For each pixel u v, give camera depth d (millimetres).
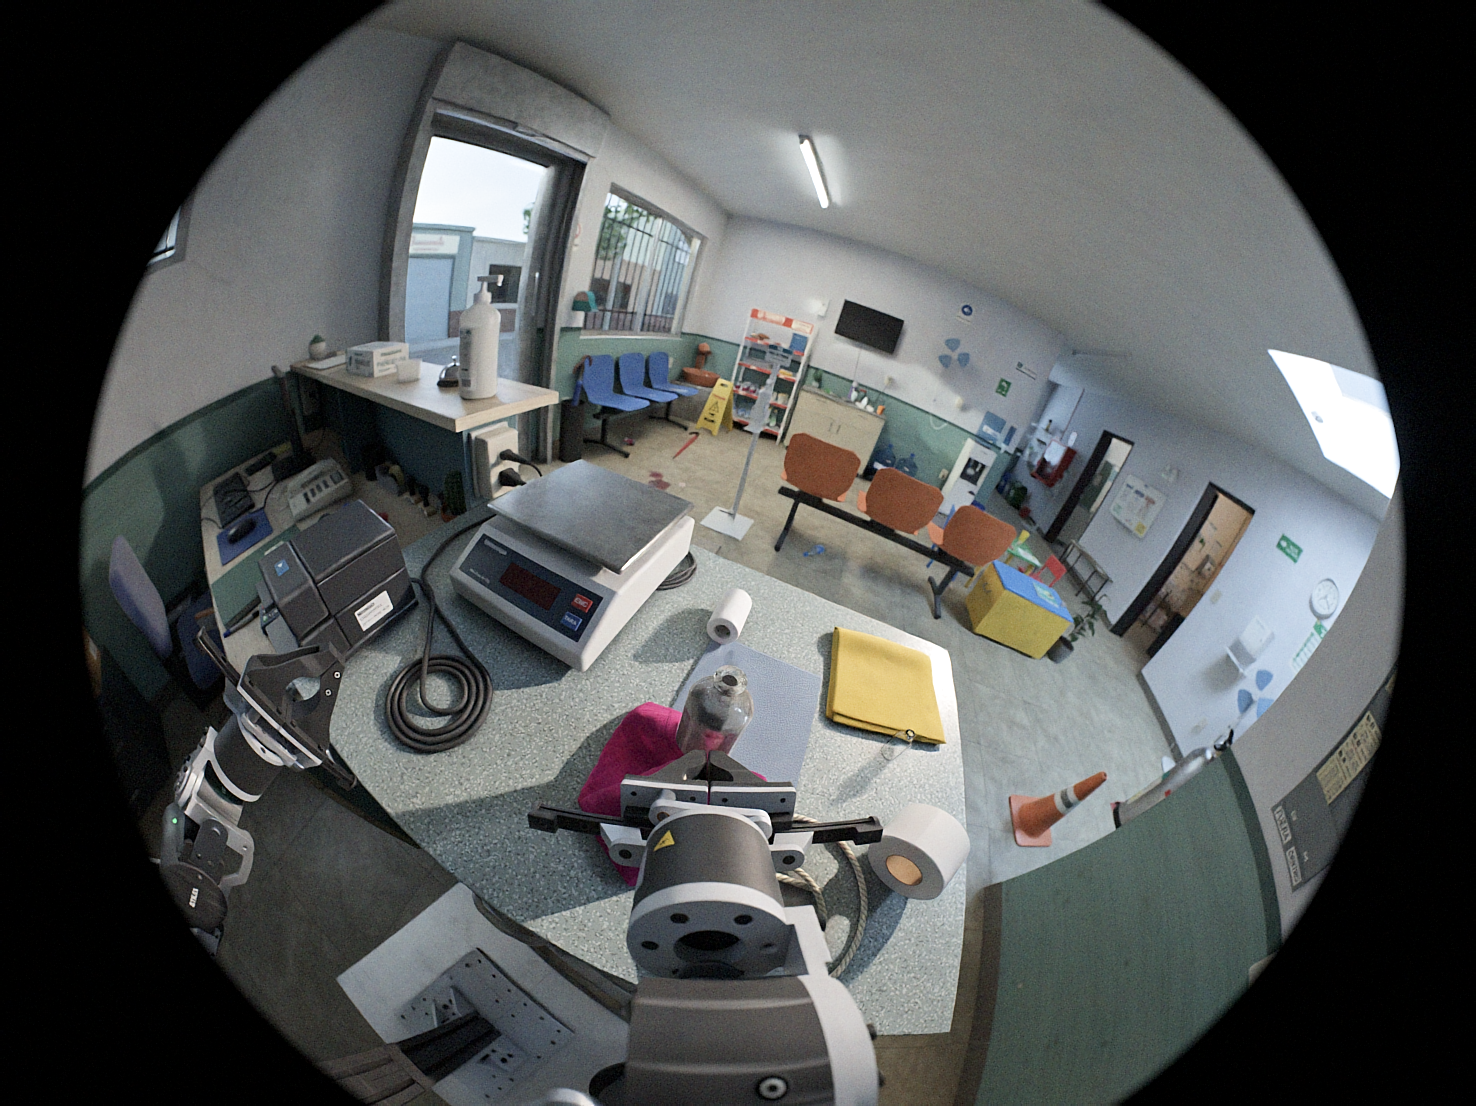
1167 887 272
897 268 3183
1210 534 2793
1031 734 1603
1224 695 1233
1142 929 252
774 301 3806
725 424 4374
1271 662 827
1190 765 486
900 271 3191
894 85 656
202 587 457
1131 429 3212
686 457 3368
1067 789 1019
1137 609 2765
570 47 494
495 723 313
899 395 3935
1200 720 1388
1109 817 1140
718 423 4062
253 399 552
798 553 2495
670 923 81
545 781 287
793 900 251
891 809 346
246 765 75
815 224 3035
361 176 446
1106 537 3483
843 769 380
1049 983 363
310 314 649
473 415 502
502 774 276
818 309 3647
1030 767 1412
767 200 2655
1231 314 528
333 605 249
